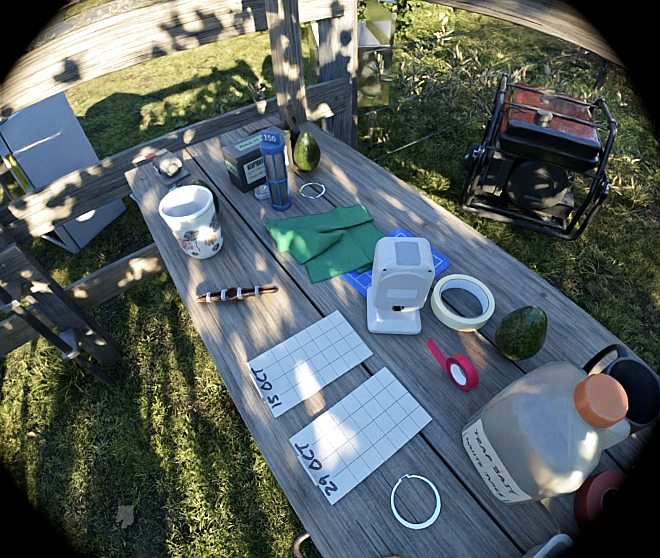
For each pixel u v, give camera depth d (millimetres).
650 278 1521
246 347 505
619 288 1511
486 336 499
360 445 405
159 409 1261
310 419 432
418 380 459
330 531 347
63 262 1827
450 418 422
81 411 1241
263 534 975
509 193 1620
